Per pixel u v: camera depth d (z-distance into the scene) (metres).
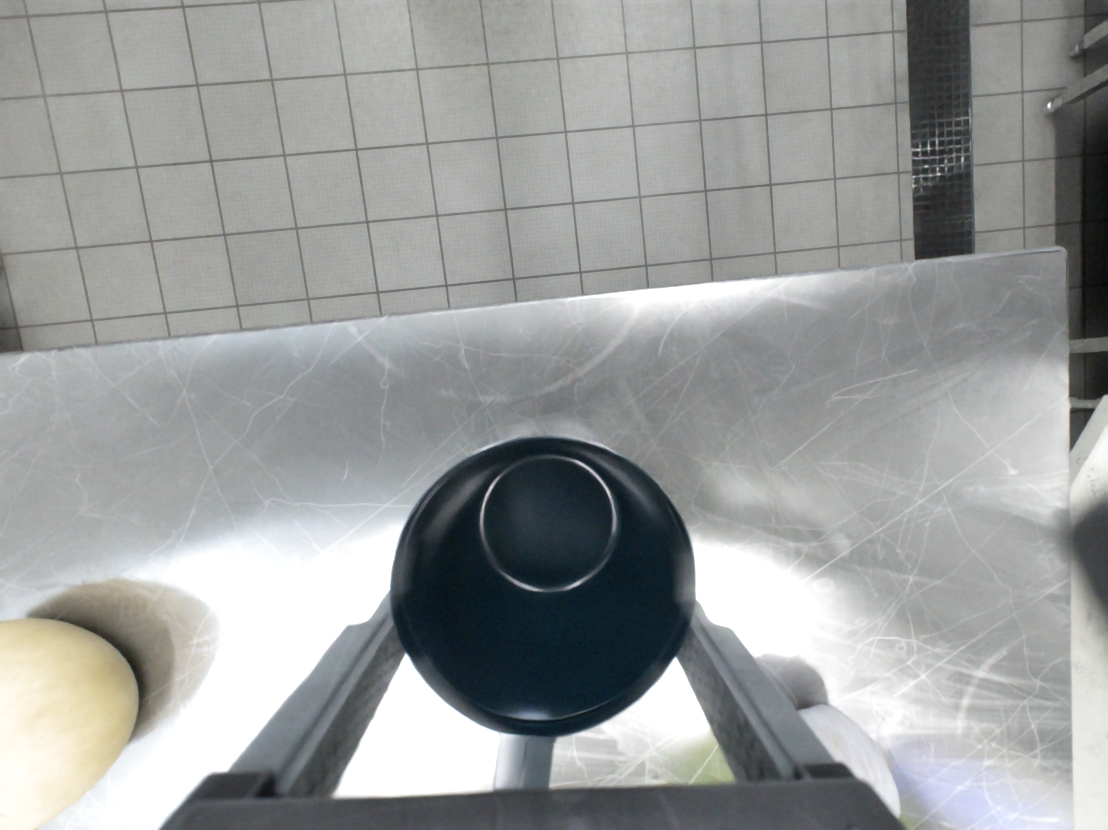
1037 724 0.191
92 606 0.164
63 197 0.950
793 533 0.177
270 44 0.947
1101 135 1.064
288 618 0.169
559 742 0.179
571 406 0.168
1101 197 1.077
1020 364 0.176
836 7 1.005
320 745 0.074
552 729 0.117
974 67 1.034
